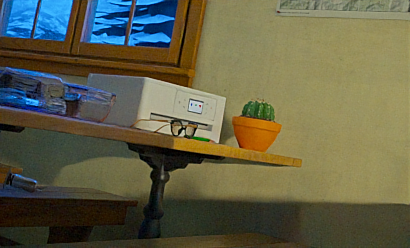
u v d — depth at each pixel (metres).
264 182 2.360
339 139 2.223
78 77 3.036
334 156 2.222
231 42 2.565
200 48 2.649
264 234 2.248
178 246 1.695
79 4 3.092
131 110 1.993
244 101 2.477
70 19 3.093
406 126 2.097
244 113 2.174
